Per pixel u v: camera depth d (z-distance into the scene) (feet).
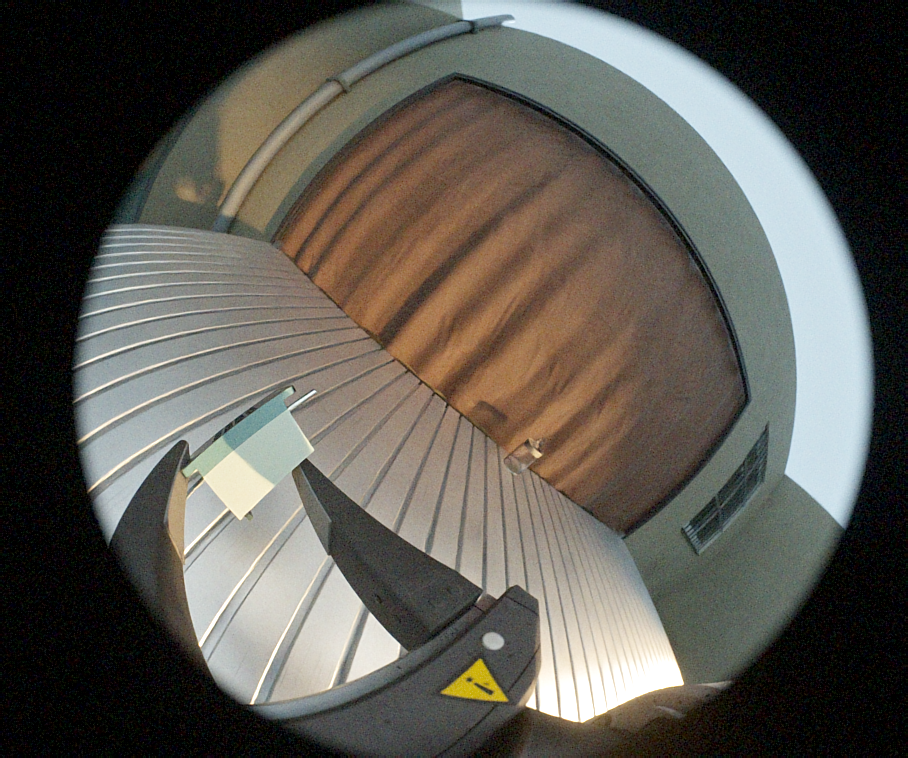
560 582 1.006
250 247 1.196
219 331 0.607
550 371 2.014
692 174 1.201
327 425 0.876
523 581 0.873
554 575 1.063
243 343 0.724
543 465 2.241
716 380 1.923
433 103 1.158
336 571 0.437
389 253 1.730
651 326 1.842
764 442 2.458
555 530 1.542
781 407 2.021
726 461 2.431
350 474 0.782
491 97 1.111
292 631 0.197
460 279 1.790
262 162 1.193
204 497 0.261
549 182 1.466
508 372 2.029
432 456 1.291
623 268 1.690
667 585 4.105
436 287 1.798
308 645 0.179
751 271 1.467
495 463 1.799
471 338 1.980
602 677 0.329
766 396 2.009
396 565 0.181
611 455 2.253
